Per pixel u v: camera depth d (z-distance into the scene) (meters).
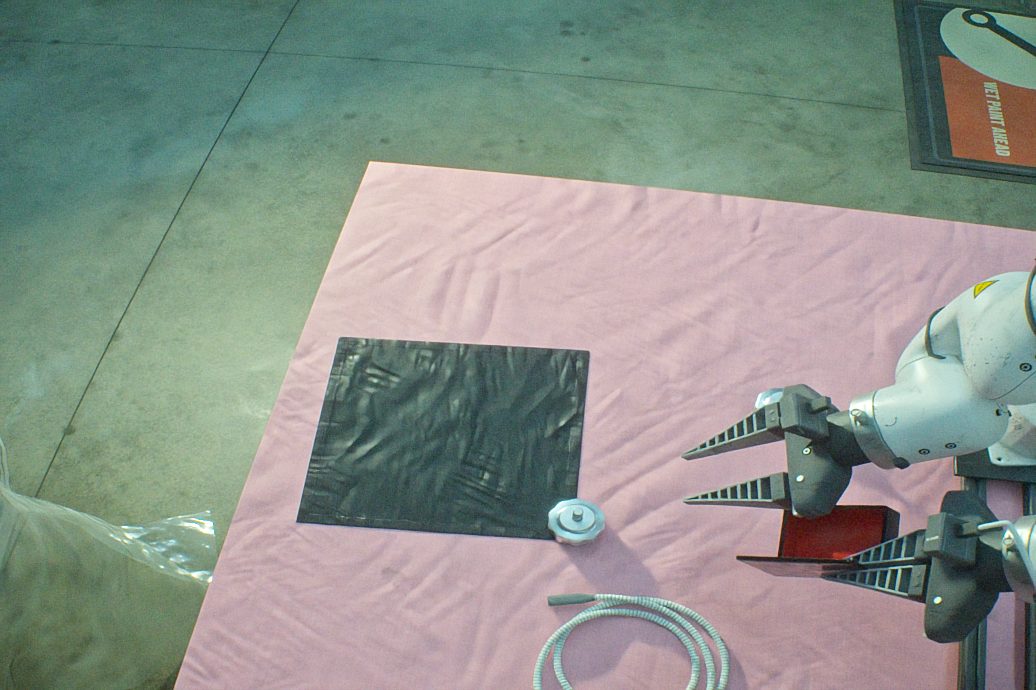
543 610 0.979
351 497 1.049
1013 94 2.576
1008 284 0.733
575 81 2.607
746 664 0.944
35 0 2.876
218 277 2.258
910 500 1.038
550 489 1.052
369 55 2.677
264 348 2.150
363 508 1.041
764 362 1.137
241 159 2.464
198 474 1.984
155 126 2.539
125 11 2.823
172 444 2.022
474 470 1.065
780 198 2.372
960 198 2.373
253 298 2.224
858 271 1.208
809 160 2.442
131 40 2.744
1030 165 2.427
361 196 1.282
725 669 0.935
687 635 0.962
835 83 2.603
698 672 0.935
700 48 2.682
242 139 2.504
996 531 0.742
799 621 0.967
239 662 0.950
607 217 1.258
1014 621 0.959
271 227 2.338
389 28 2.742
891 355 1.140
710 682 0.927
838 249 1.227
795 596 0.982
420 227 1.252
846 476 0.842
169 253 2.300
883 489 1.046
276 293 2.231
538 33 2.721
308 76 2.633
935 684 0.926
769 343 1.151
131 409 2.068
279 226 2.339
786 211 1.262
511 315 1.176
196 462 1.999
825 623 0.965
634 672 0.942
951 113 2.530
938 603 0.739
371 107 2.560
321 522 1.033
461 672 0.944
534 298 1.189
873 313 1.173
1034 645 0.925
